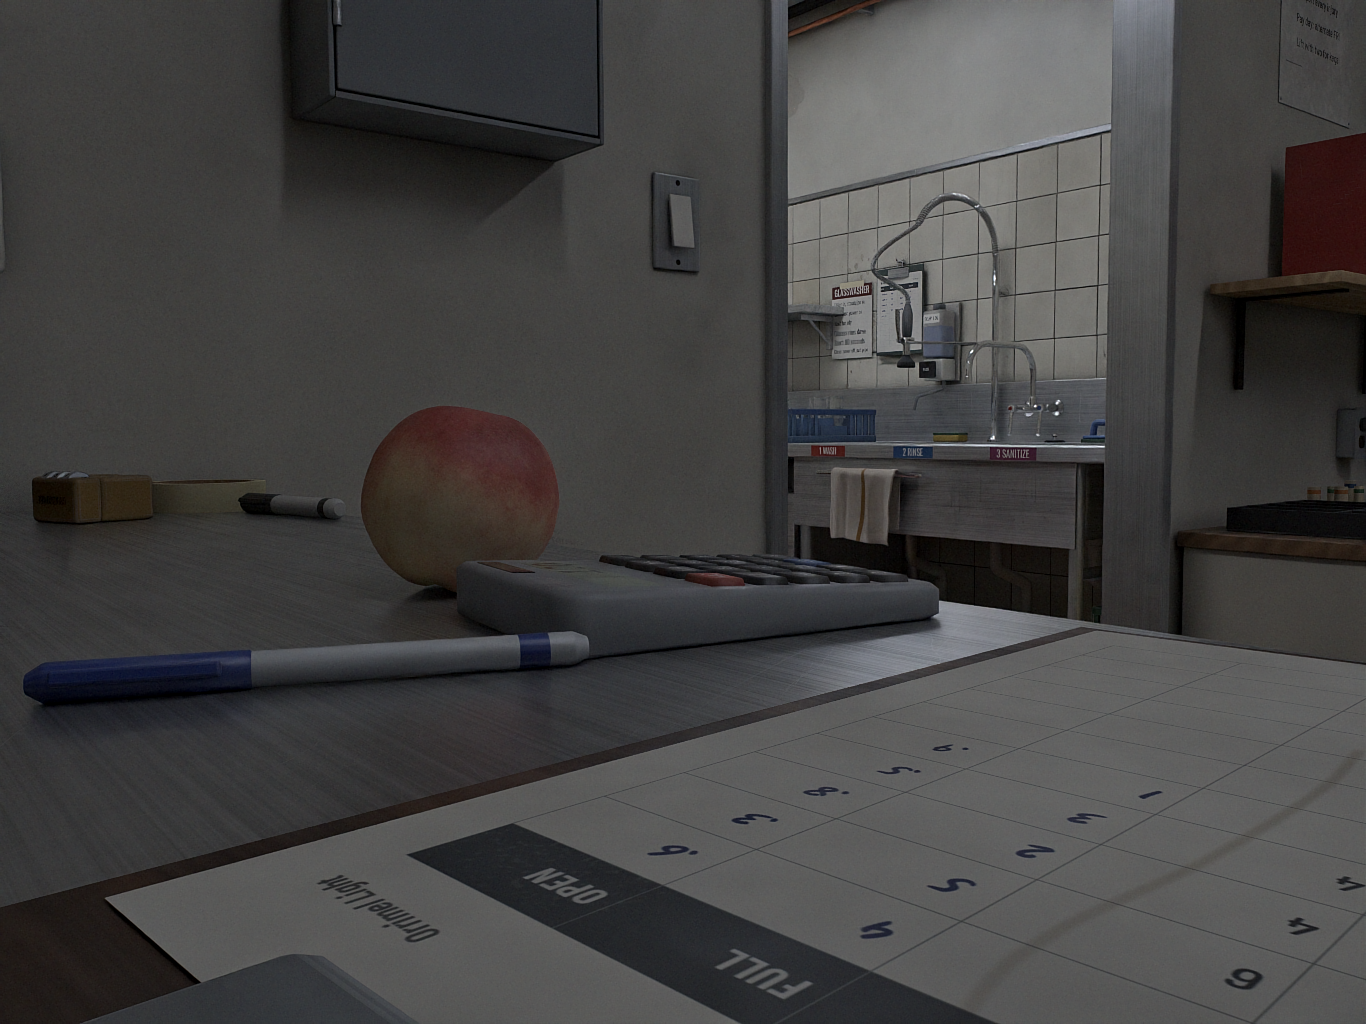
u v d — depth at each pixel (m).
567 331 1.319
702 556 0.440
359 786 0.213
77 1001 0.125
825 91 4.474
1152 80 2.100
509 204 1.264
